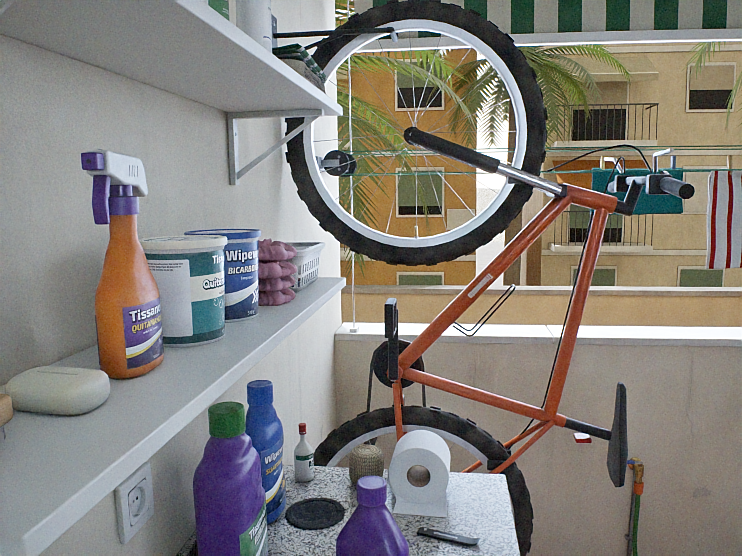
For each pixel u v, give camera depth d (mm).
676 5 1940
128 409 502
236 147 1171
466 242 1493
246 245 837
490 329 2247
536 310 5892
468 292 1510
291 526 1105
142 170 617
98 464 398
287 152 1530
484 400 1547
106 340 575
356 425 1593
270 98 995
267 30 917
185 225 979
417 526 1101
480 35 1413
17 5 477
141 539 835
